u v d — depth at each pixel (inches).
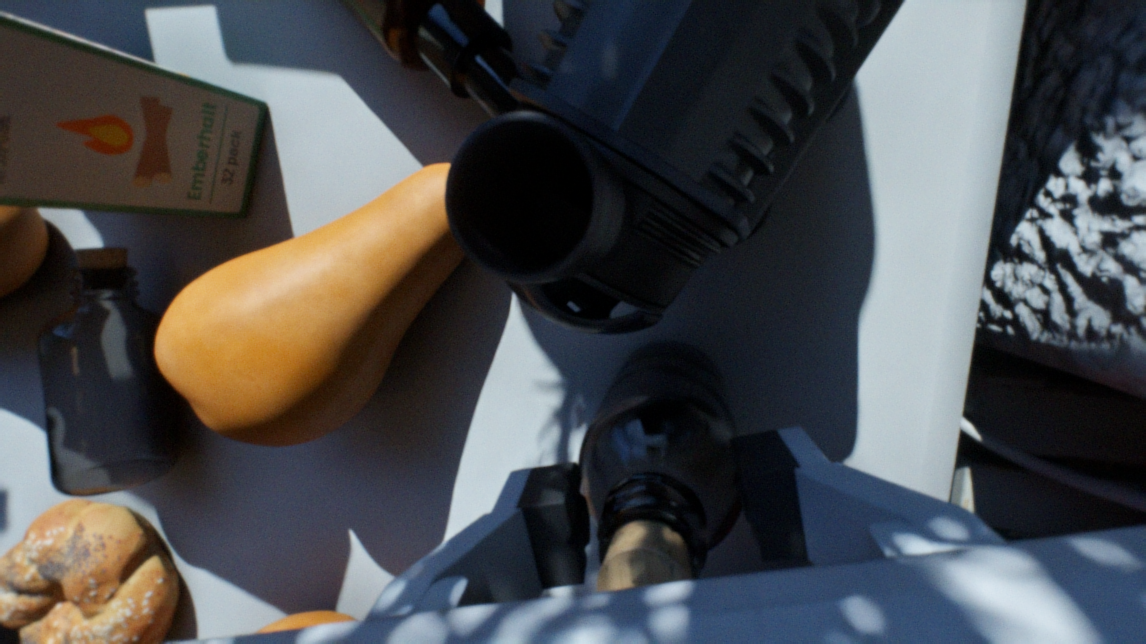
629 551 2.79
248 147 7.42
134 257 8.42
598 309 4.59
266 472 8.34
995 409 8.72
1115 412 8.33
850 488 2.78
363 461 7.89
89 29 8.07
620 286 3.37
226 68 7.59
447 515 7.67
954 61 5.54
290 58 7.34
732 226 3.28
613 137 2.92
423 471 7.67
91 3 8.00
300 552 8.38
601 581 2.85
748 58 2.78
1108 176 5.75
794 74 2.90
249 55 7.48
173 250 8.22
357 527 8.06
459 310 7.22
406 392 7.57
